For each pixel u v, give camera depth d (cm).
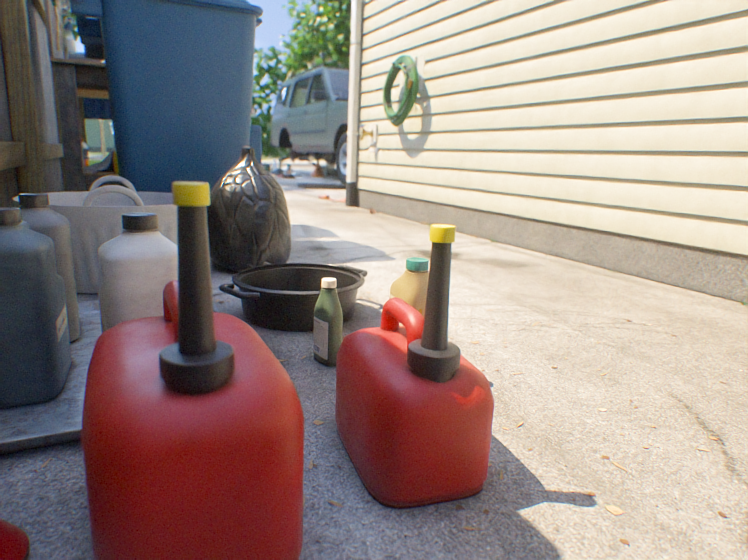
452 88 286.0
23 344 76.7
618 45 192.1
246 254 163.6
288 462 45.2
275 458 44.1
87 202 130.3
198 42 184.1
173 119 187.6
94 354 53.2
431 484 59.3
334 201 445.2
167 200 177.5
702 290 171.1
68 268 101.5
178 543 41.8
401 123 320.8
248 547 44.8
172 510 41.0
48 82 360.4
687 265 175.1
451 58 285.8
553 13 218.6
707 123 166.0
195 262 41.8
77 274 137.7
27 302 75.7
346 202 412.1
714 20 162.2
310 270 143.0
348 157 404.0
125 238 73.7
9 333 75.6
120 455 39.1
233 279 123.1
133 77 178.6
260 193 162.1
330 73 864.3
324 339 98.0
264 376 46.8
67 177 278.1
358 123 398.8
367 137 385.7
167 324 59.0
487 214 267.7
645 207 186.4
